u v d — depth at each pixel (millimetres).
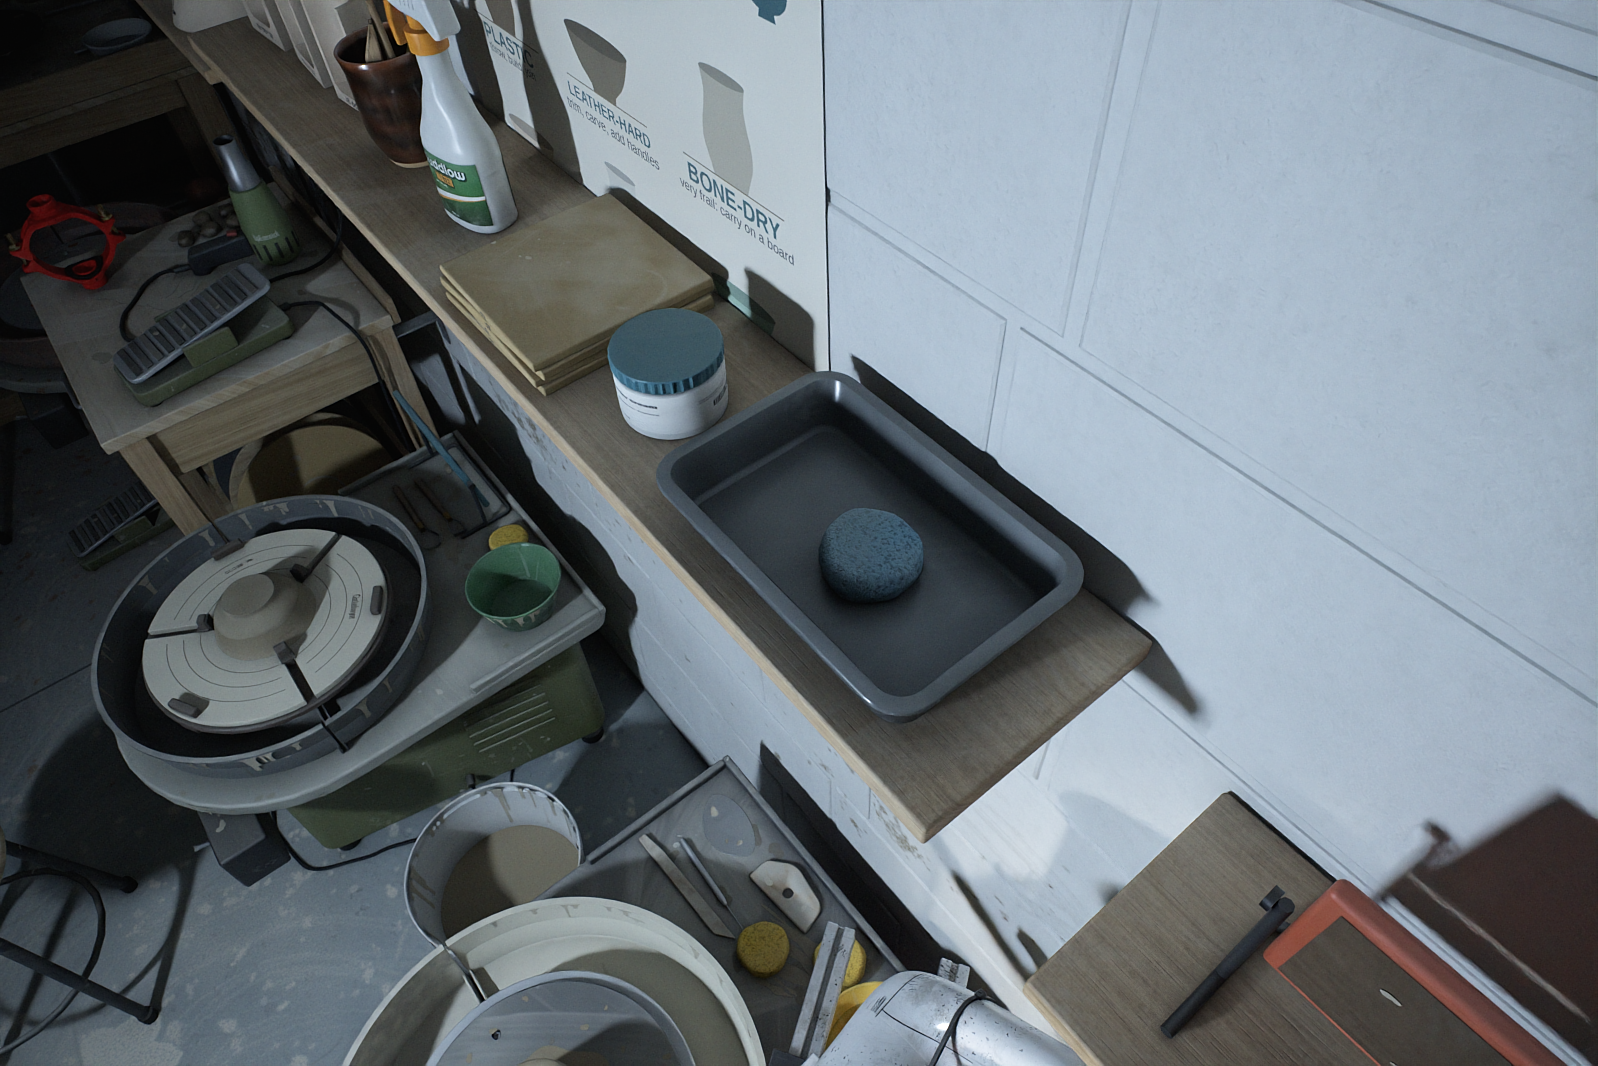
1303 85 391
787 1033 1271
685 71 745
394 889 1878
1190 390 514
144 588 1675
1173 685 651
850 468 741
